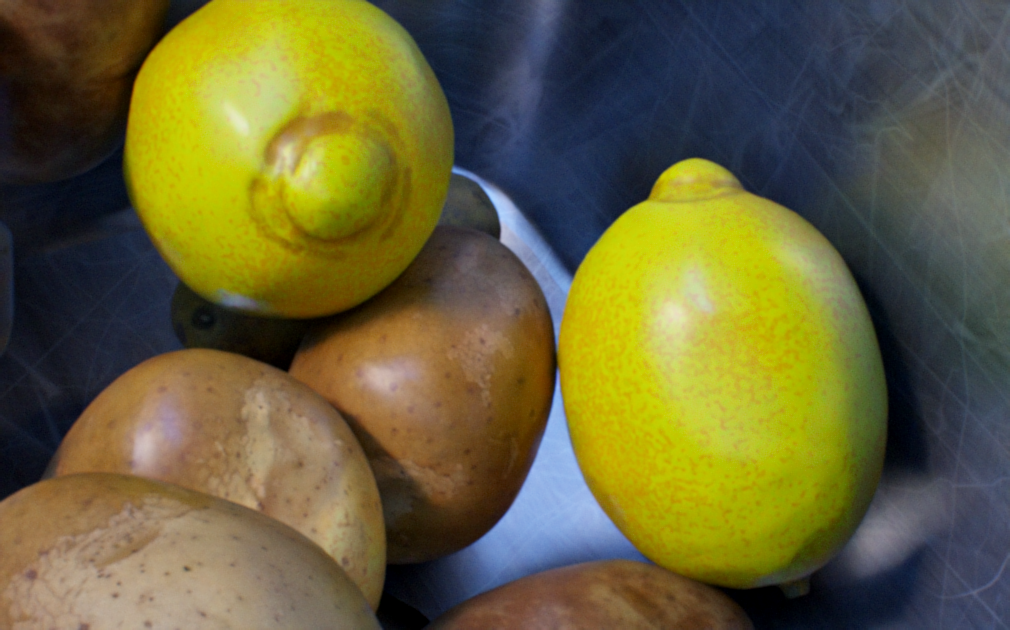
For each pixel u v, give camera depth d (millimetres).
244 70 368
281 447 360
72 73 393
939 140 392
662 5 462
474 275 410
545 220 528
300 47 371
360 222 368
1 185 473
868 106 408
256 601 282
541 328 414
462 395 386
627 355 389
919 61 392
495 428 392
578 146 506
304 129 365
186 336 443
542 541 454
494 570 445
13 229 485
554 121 512
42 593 286
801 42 422
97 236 496
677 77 463
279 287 378
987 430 399
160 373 358
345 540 358
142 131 382
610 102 489
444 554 411
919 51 392
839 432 387
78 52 390
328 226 364
